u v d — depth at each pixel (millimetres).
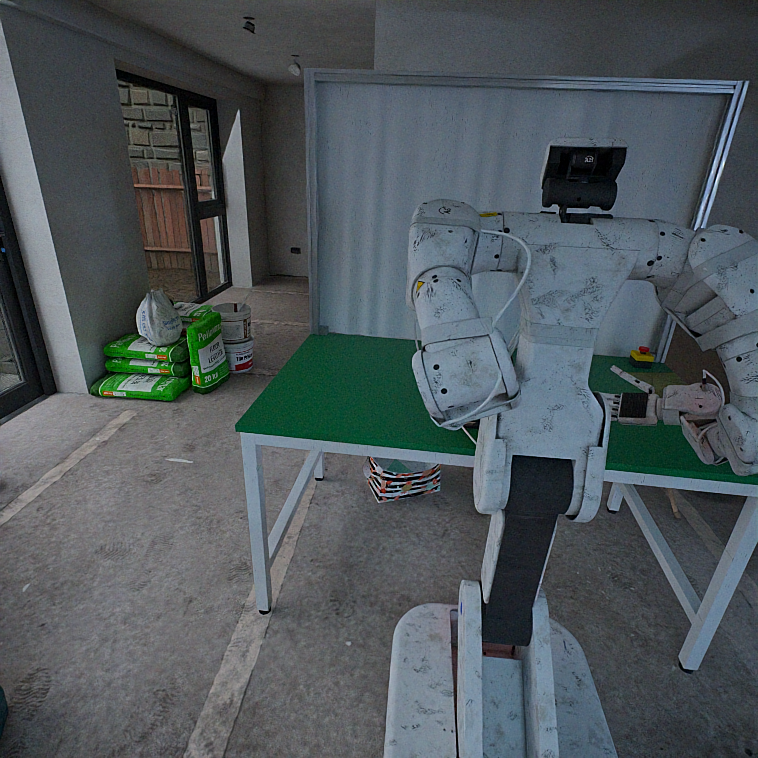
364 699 1495
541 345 828
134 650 1609
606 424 858
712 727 1463
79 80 2977
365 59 4144
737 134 2491
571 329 815
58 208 2890
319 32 3344
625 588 1941
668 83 1658
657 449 1398
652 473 1320
